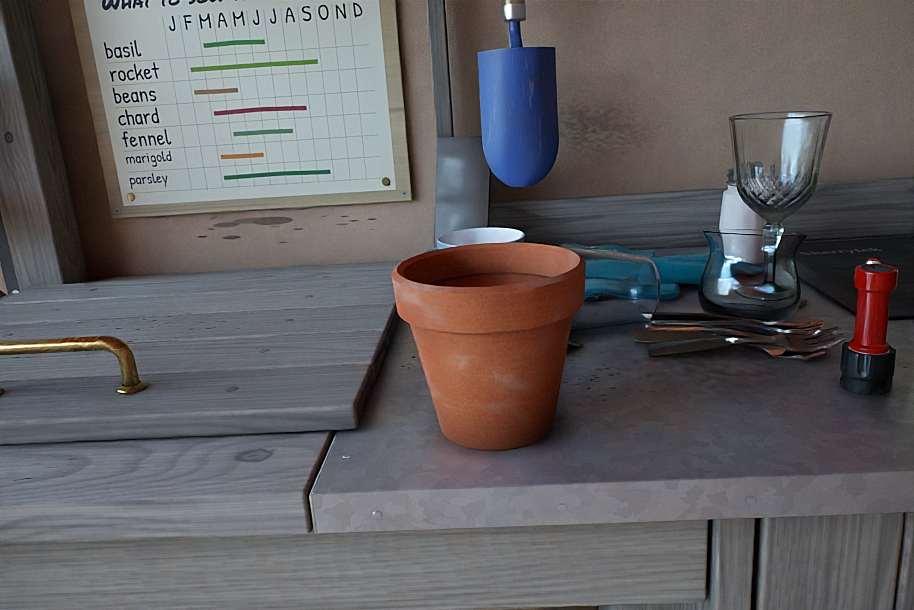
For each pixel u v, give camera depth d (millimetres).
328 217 979
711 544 456
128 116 941
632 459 435
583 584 462
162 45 915
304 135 940
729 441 449
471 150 873
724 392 516
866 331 491
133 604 479
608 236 937
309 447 477
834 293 698
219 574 470
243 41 910
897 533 436
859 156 933
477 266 514
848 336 603
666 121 929
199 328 673
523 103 806
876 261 509
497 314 408
